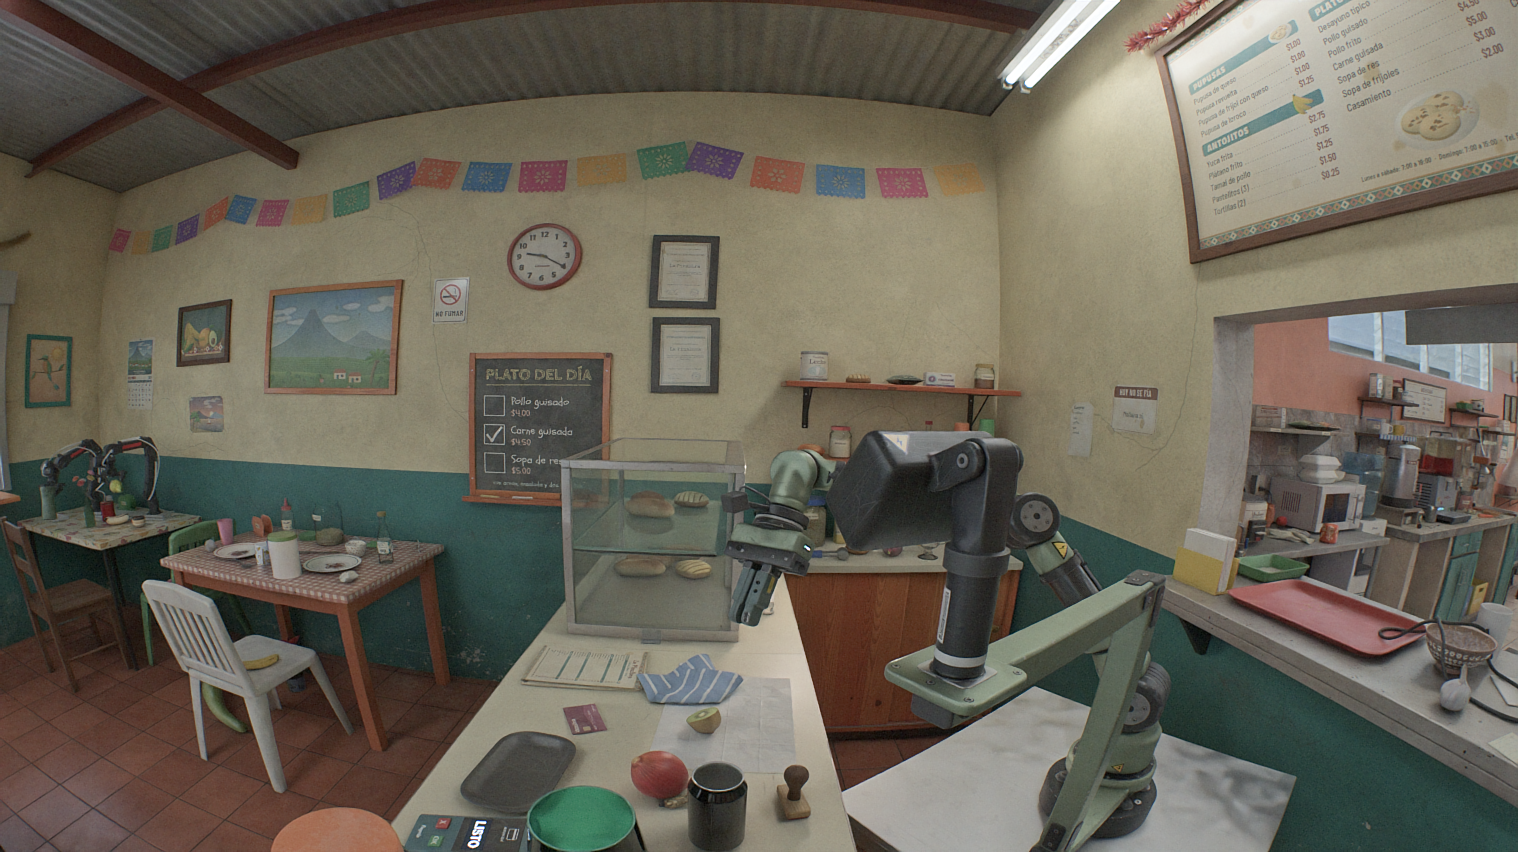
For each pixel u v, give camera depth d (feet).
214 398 7.260
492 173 6.890
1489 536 6.400
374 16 4.332
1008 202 6.721
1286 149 2.334
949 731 6.734
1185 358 3.731
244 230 6.960
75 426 6.636
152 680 5.463
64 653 4.334
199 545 6.197
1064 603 2.151
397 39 4.927
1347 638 2.028
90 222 6.202
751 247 7.134
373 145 6.868
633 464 3.628
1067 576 2.126
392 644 7.716
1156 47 3.294
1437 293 1.524
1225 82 2.675
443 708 6.788
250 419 7.309
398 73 5.725
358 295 7.118
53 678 4.365
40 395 5.711
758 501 7.494
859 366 7.312
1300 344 7.289
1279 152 2.403
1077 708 2.939
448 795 1.911
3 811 1.749
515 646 7.712
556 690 2.961
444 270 7.117
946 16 4.455
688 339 7.245
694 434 7.393
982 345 7.289
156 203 6.820
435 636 7.317
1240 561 3.499
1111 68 4.008
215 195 6.862
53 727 3.451
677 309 7.216
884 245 7.138
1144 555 4.167
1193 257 3.463
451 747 2.268
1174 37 2.988
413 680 7.422
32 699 3.680
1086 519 5.134
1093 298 5.017
